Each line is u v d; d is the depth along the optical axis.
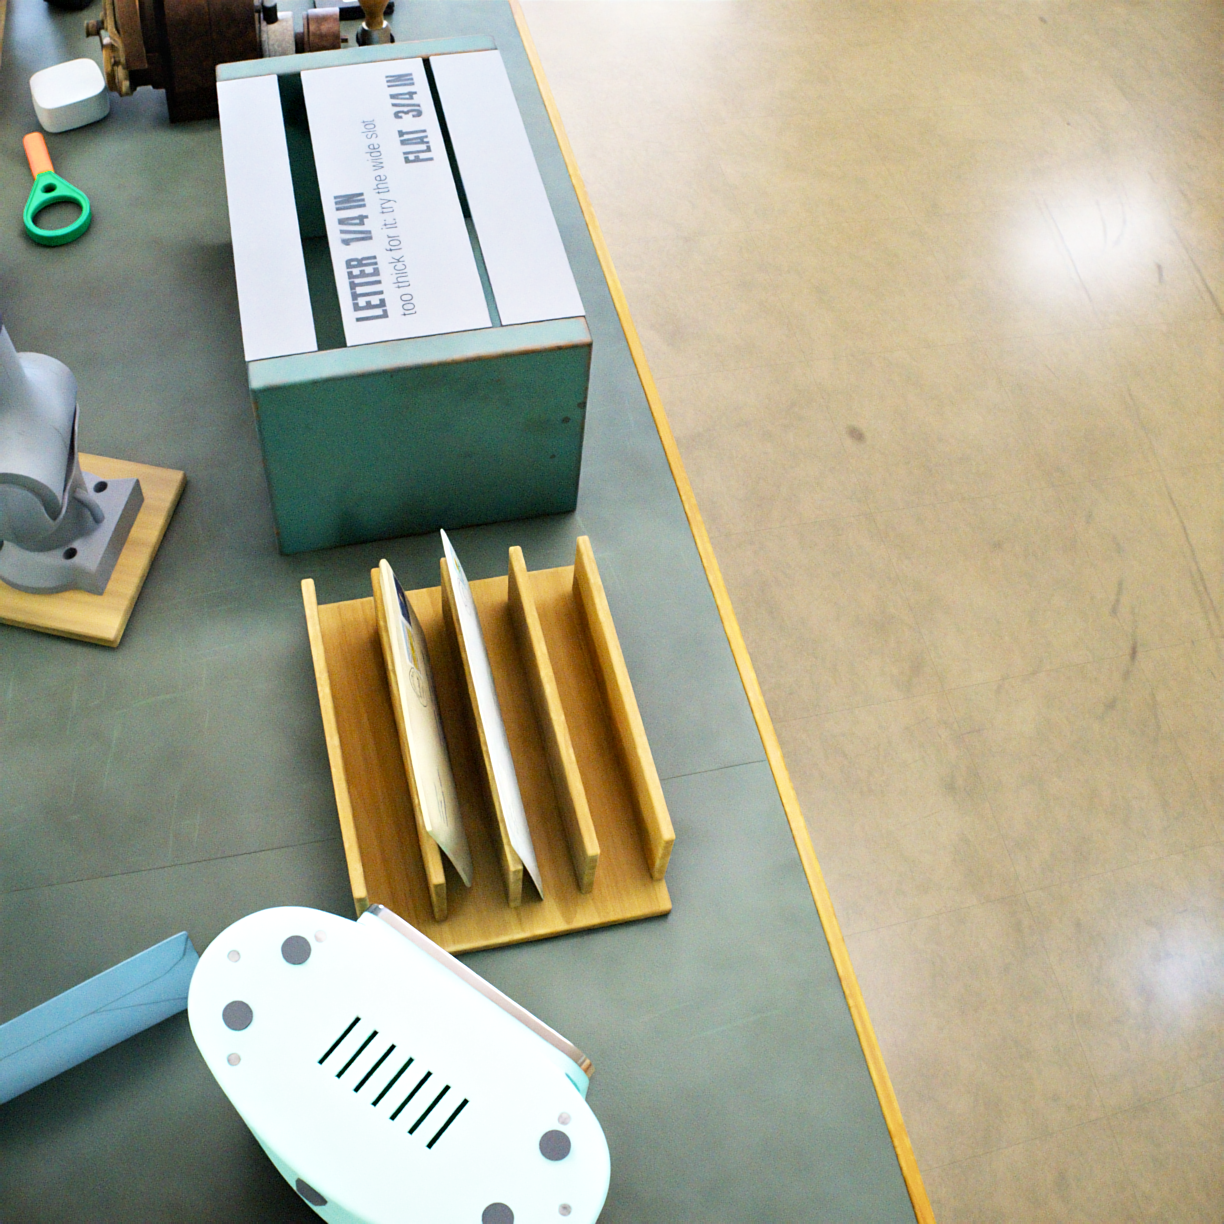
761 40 2.758
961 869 1.828
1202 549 2.148
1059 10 2.940
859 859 1.826
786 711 1.935
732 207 2.470
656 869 0.903
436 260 0.962
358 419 0.938
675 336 2.289
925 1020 1.715
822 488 2.146
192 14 1.194
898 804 1.872
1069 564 2.109
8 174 1.245
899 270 2.420
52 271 1.180
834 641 2.001
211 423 1.101
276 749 0.956
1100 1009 1.736
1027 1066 1.690
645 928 0.910
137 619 1.001
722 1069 0.864
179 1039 0.844
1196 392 2.332
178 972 0.811
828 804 1.865
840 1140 0.844
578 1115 0.610
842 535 2.102
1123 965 1.770
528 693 0.984
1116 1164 1.627
